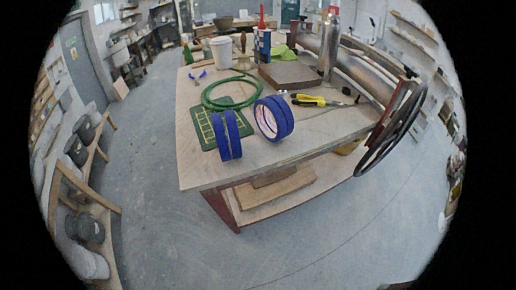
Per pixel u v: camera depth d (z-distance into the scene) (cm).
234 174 31.7
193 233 95.2
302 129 39.1
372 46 165.3
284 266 78.6
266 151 35.1
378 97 40.7
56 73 54.5
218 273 76.4
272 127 38.2
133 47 225.1
